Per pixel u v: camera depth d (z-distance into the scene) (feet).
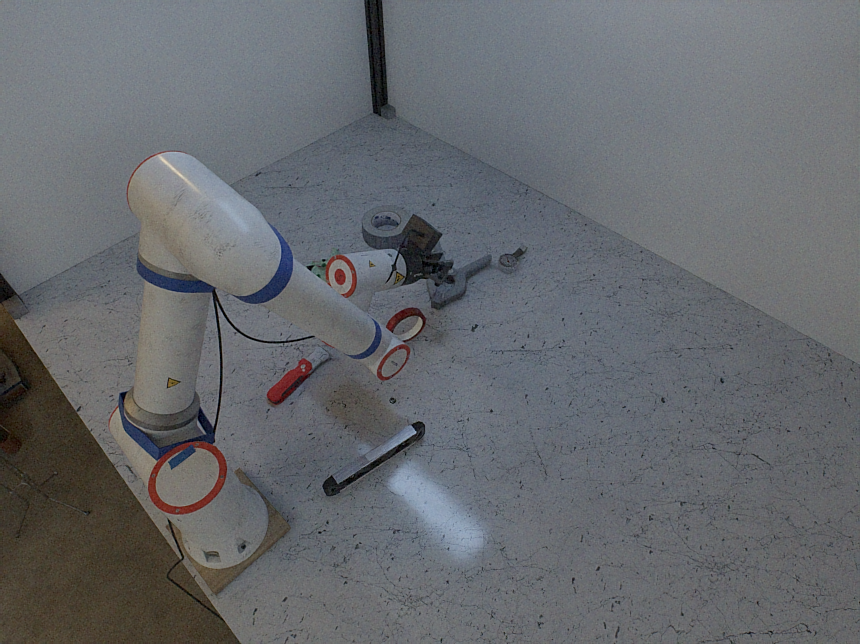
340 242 4.933
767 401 3.872
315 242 4.932
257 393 3.903
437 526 3.301
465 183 5.506
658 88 4.006
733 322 4.346
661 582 3.094
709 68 3.679
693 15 3.563
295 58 5.242
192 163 2.369
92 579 5.471
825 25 3.095
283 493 3.429
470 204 5.290
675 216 4.505
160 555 5.635
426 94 5.775
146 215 2.288
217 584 3.023
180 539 3.180
